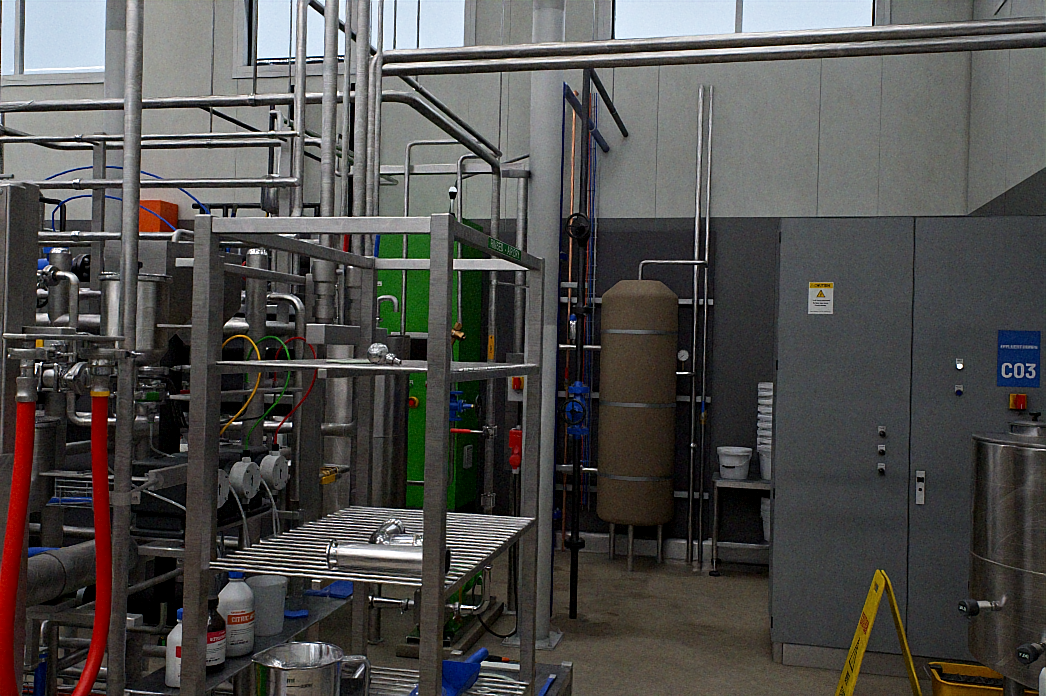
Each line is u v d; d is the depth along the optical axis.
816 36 2.707
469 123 7.206
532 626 2.160
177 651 1.825
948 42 2.760
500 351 7.125
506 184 7.137
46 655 2.155
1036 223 4.315
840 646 4.477
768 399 6.345
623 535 6.876
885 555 4.438
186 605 1.571
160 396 2.280
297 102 2.902
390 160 7.343
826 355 4.506
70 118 7.973
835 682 4.322
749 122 6.747
